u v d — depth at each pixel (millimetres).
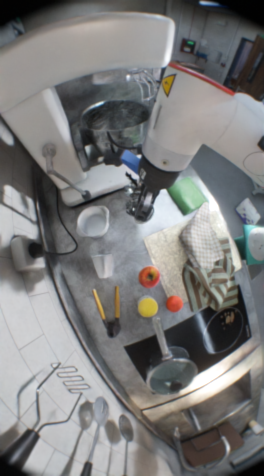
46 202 537
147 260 495
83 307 462
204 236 491
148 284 419
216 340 429
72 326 405
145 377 402
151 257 493
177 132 124
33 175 523
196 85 66
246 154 105
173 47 869
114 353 429
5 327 164
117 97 408
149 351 428
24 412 67
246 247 490
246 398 346
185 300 465
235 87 818
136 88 382
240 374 381
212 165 1634
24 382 121
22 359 155
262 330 1200
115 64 123
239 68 1069
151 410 358
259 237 436
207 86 62
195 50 898
